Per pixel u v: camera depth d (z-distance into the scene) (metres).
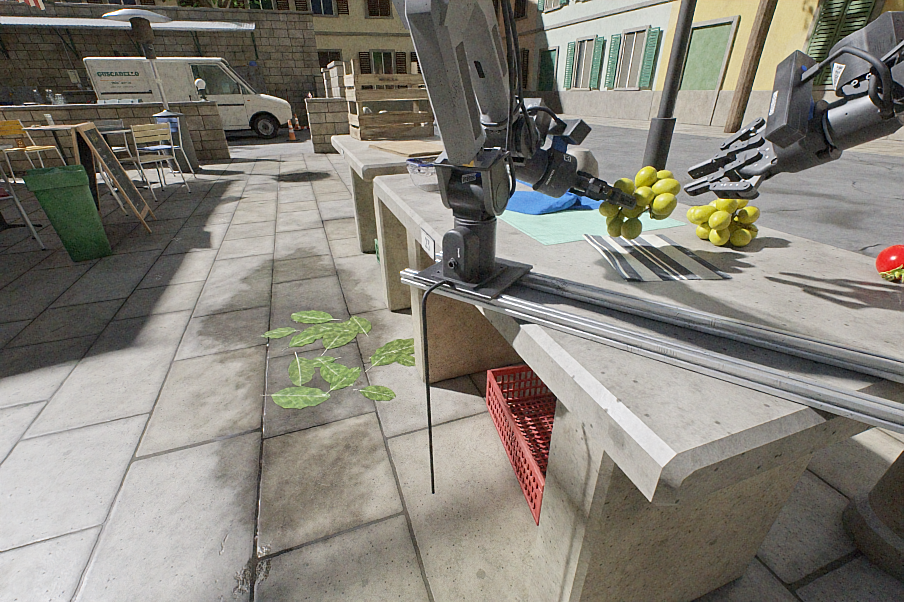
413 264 1.469
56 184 2.742
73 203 2.843
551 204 1.015
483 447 1.382
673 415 0.388
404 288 2.193
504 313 0.566
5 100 11.261
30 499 1.235
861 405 0.370
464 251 0.565
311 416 1.529
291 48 12.893
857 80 0.452
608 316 0.557
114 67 8.916
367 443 1.407
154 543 1.107
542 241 0.829
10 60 10.971
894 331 0.511
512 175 0.559
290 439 1.429
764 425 0.377
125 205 4.503
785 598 0.962
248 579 1.021
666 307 0.534
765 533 0.914
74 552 1.089
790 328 0.522
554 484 0.721
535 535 1.108
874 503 1.046
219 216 4.032
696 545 0.806
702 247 0.785
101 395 1.657
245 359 1.863
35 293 2.529
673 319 0.531
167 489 1.257
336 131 7.948
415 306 1.560
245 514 1.178
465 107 0.466
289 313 2.242
